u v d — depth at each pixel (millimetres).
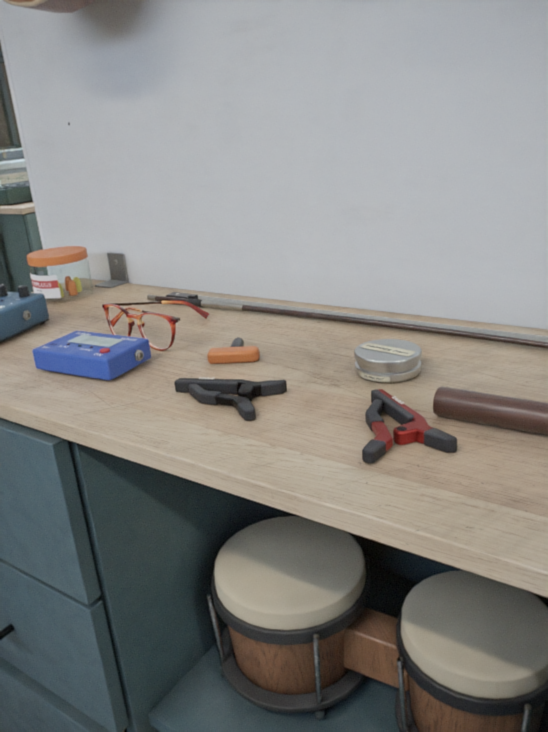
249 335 774
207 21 830
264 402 590
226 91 850
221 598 734
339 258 838
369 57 727
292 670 721
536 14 621
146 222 1015
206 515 794
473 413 509
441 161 721
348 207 806
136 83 932
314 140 801
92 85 982
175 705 766
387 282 810
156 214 997
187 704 766
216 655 833
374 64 727
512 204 693
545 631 626
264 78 811
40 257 970
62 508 622
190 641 806
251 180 875
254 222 896
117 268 1084
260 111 831
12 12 1026
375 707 742
